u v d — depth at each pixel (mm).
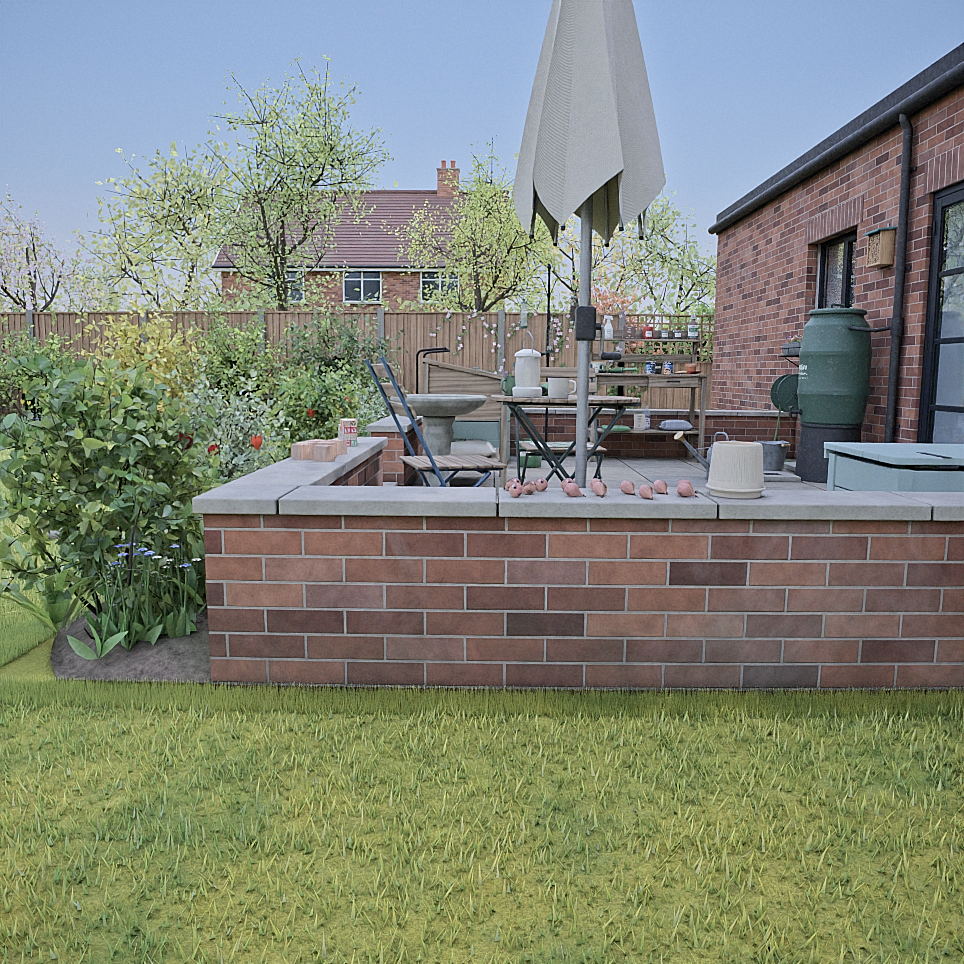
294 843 1511
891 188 5879
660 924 1284
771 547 2184
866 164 6281
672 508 2145
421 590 2209
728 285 10115
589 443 3973
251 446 3668
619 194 2351
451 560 2196
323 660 2240
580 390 2591
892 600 2203
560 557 2192
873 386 6192
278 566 2202
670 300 26590
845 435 6016
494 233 18159
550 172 2367
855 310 5895
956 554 2183
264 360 11212
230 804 1640
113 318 11299
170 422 2629
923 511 2141
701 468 6963
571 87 2360
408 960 1201
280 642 2234
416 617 2220
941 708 2112
